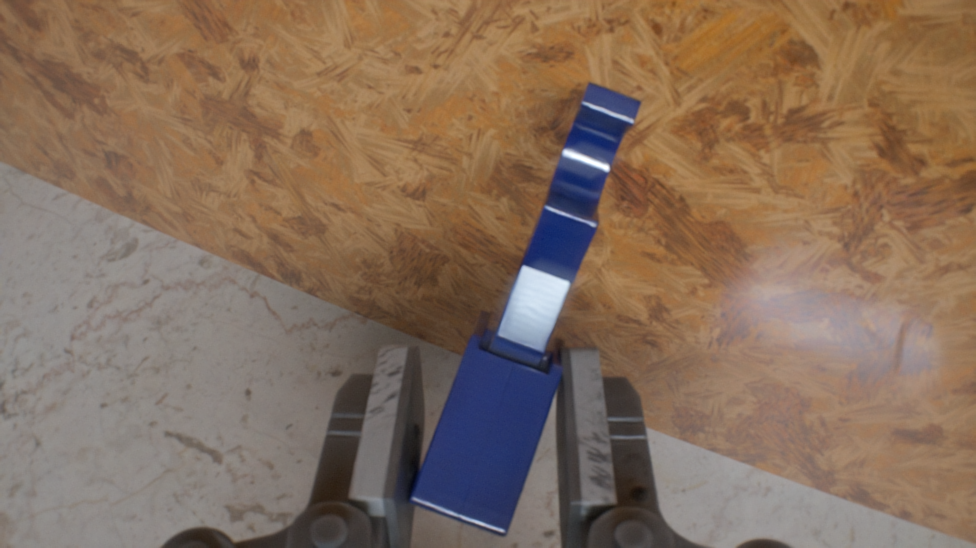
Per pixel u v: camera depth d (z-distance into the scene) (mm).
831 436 237
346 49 178
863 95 130
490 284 244
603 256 206
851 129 137
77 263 316
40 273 313
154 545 256
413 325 295
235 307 308
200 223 299
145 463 272
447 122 186
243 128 226
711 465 280
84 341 297
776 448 260
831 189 152
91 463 271
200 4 185
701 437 276
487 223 216
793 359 210
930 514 256
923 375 190
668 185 173
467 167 198
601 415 120
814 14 121
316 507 104
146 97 234
